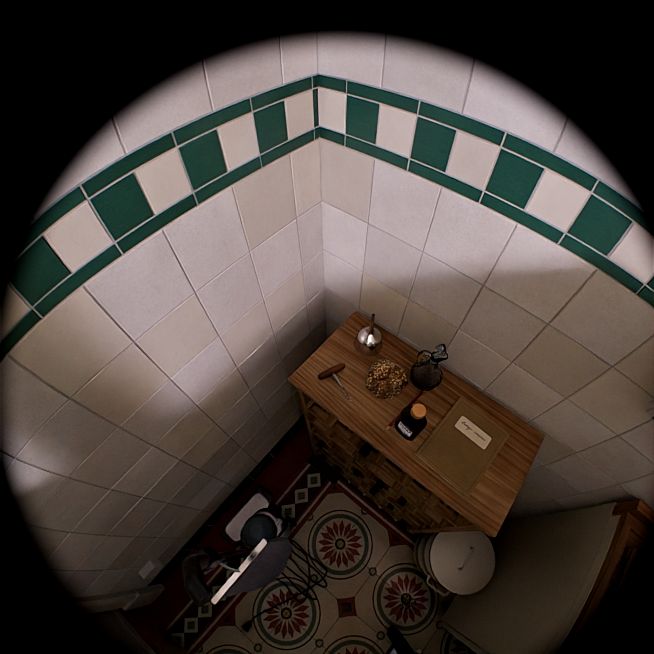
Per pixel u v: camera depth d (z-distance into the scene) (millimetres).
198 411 829
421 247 645
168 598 1310
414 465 739
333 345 894
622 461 659
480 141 420
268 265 718
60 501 572
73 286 390
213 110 399
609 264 417
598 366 551
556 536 913
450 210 540
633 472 653
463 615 1086
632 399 539
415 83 409
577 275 467
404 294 783
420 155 498
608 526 714
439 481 723
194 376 733
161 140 369
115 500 734
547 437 797
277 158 549
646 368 478
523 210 456
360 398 818
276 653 1226
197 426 866
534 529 1066
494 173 443
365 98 478
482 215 507
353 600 1338
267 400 1145
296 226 715
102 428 580
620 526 670
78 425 525
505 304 607
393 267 741
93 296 427
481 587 1058
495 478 726
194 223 497
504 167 426
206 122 402
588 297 478
